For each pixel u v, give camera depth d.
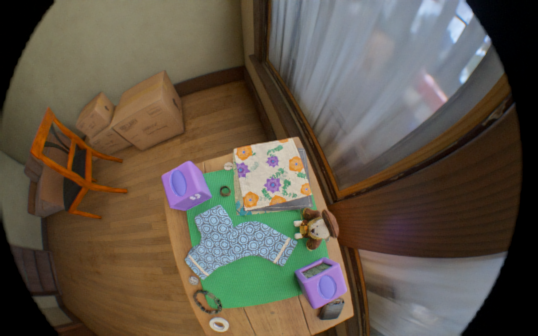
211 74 1.195
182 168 0.283
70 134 0.453
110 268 0.671
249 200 0.336
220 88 1.329
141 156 1.065
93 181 0.918
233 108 1.226
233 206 0.335
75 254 0.604
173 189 0.268
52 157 0.510
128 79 0.852
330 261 0.247
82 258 0.619
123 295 0.589
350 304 0.232
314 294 0.195
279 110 0.591
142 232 0.839
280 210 0.328
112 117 0.855
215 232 0.297
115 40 0.481
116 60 0.630
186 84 1.193
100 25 0.282
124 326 0.413
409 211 0.148
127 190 0.952
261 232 0.310
